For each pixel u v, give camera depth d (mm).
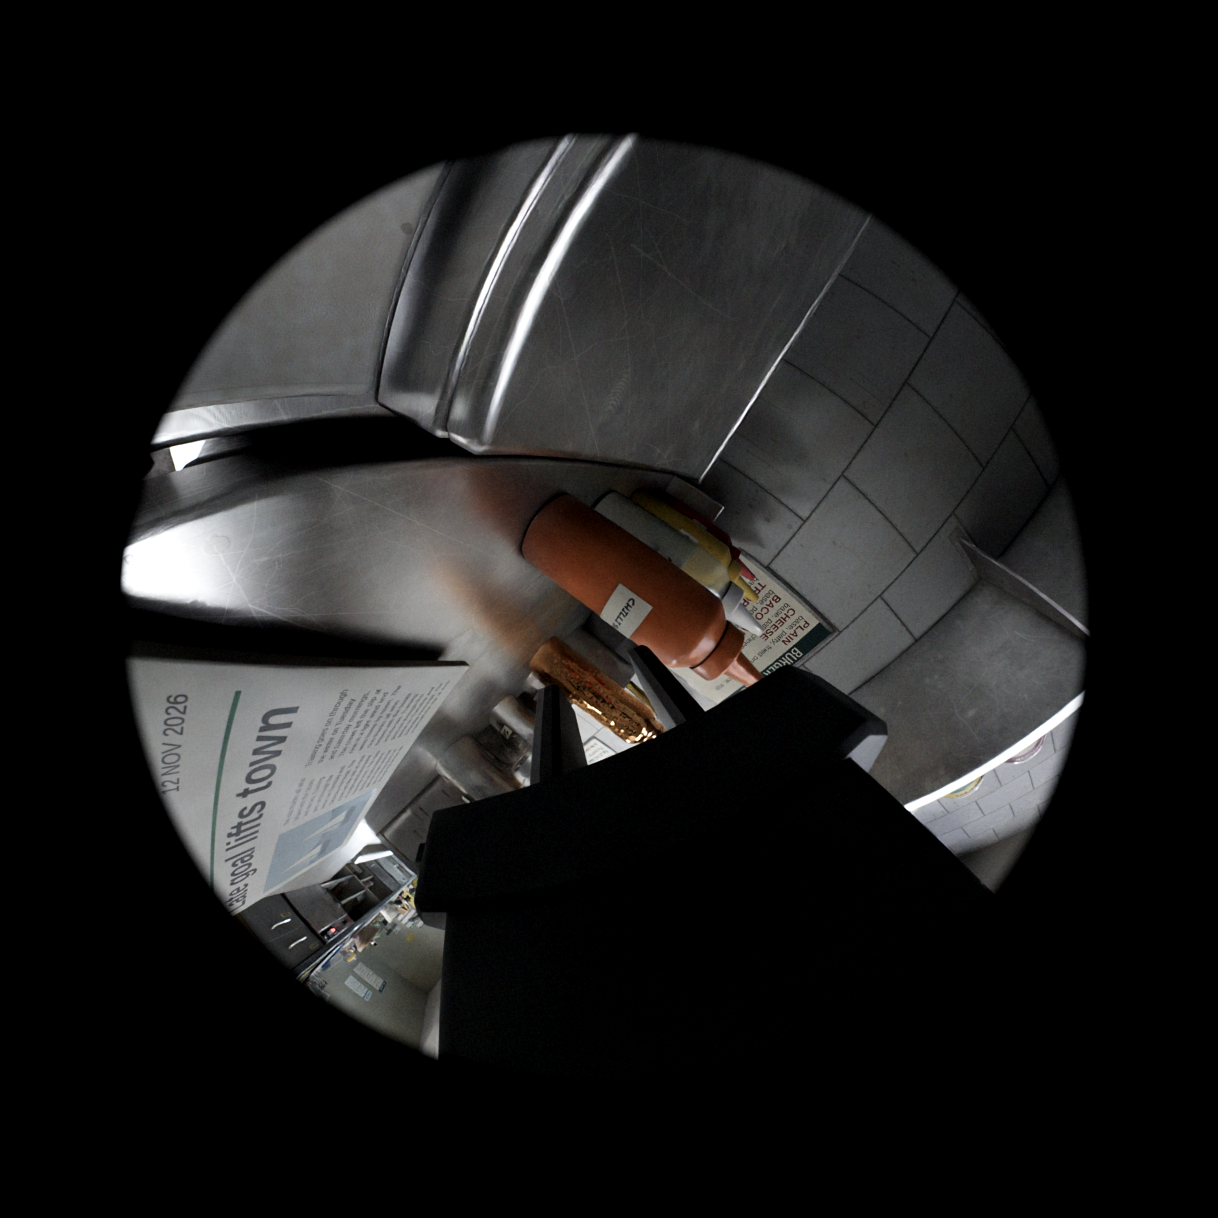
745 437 347
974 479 174
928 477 223
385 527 79
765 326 120
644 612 156
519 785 323
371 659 97
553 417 60
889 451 244
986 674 161
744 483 381
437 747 273
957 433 165
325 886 875
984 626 188
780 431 318
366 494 64
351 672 83
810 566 386
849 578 358
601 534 162
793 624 435
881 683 360
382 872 1885
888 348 168
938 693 231
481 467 102
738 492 392
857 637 385
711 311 68
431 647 154
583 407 66
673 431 140
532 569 216
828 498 327
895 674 337
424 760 257
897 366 175
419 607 123
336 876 1212
